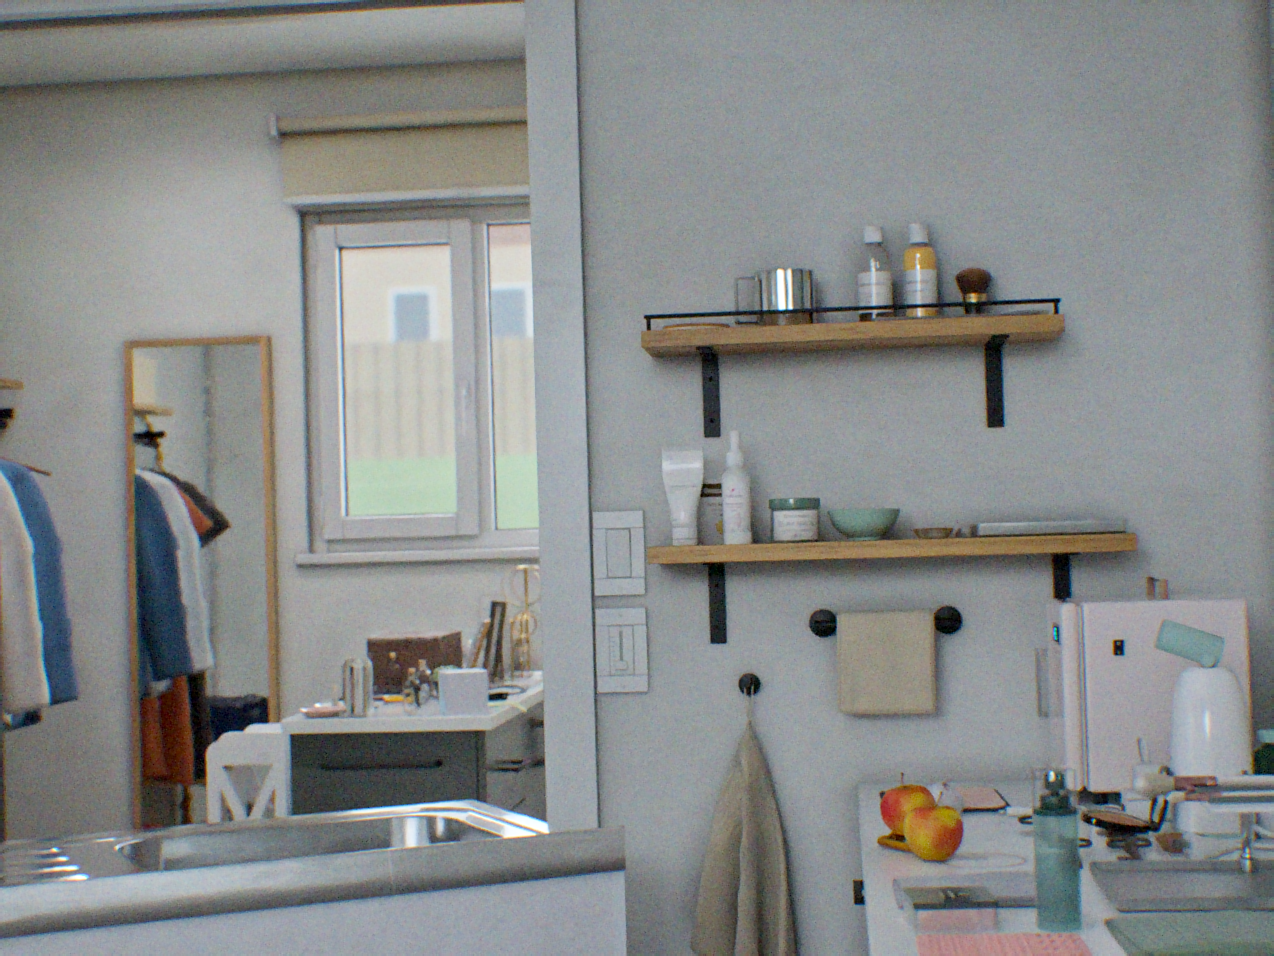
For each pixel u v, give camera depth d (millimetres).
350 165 5449
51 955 1956
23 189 5593
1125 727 2341
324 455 5508
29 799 5546
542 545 2656
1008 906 1737
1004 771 2600
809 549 2493
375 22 5040
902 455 2623
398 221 5505
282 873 2052
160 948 2002
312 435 5536
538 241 2666
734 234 2654
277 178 5518
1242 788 1783
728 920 2580
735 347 2557
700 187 2660
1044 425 2605
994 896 1657
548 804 2646
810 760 2626
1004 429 2611
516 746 4580
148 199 5555
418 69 5485
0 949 1936
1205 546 2580
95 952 1974
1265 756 2566
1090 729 2345
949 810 1988
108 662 5533
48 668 5047
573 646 2648
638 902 2644
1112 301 2600
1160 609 2340
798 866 2624
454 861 2133
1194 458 2585
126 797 5518
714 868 2583
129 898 1985
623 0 2677
